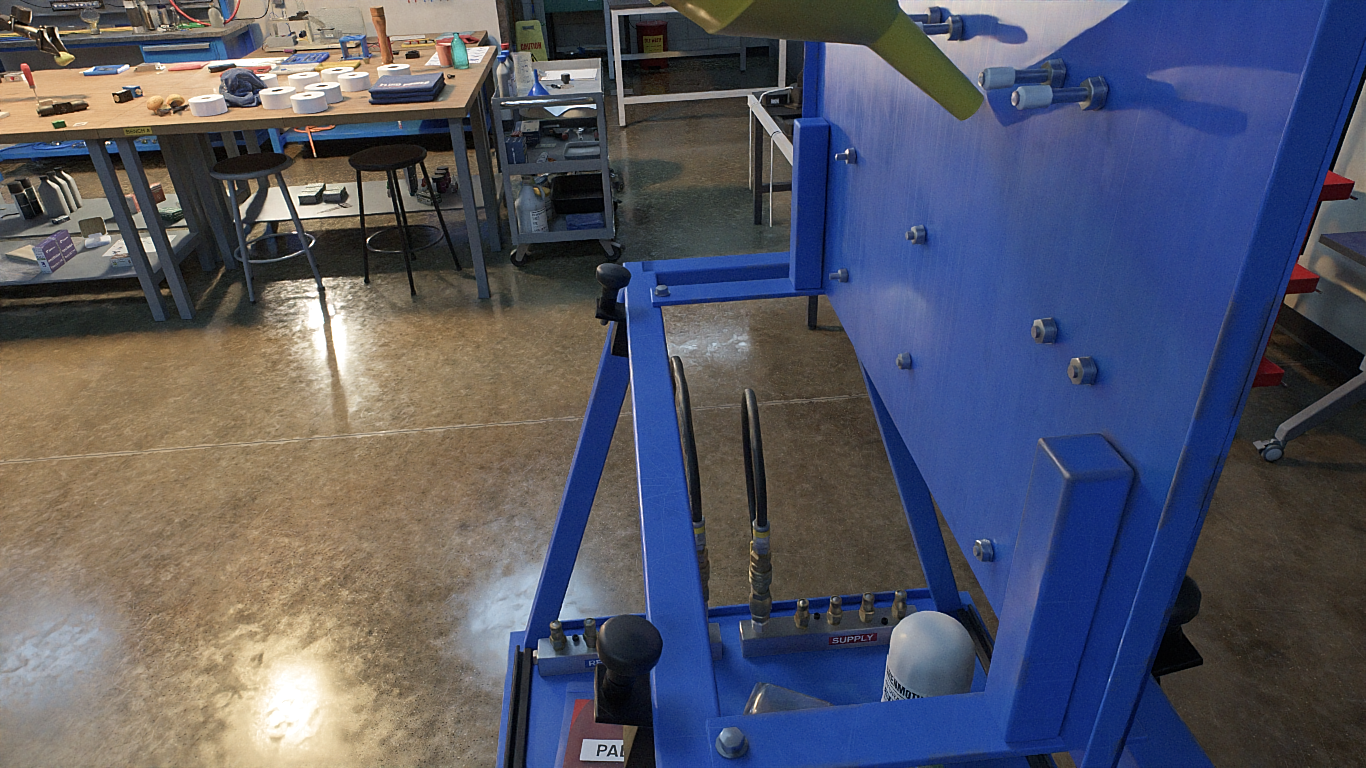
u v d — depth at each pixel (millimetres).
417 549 2634
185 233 4443
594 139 4643
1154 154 284
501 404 3323
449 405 3331
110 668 2281
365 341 3809
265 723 2115
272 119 3611
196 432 3235
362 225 4199
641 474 565
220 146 6535
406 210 4616
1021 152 378
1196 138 263
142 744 2077
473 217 3934
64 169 6275
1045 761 915
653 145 6235
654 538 511
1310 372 3302
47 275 4035
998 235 407
